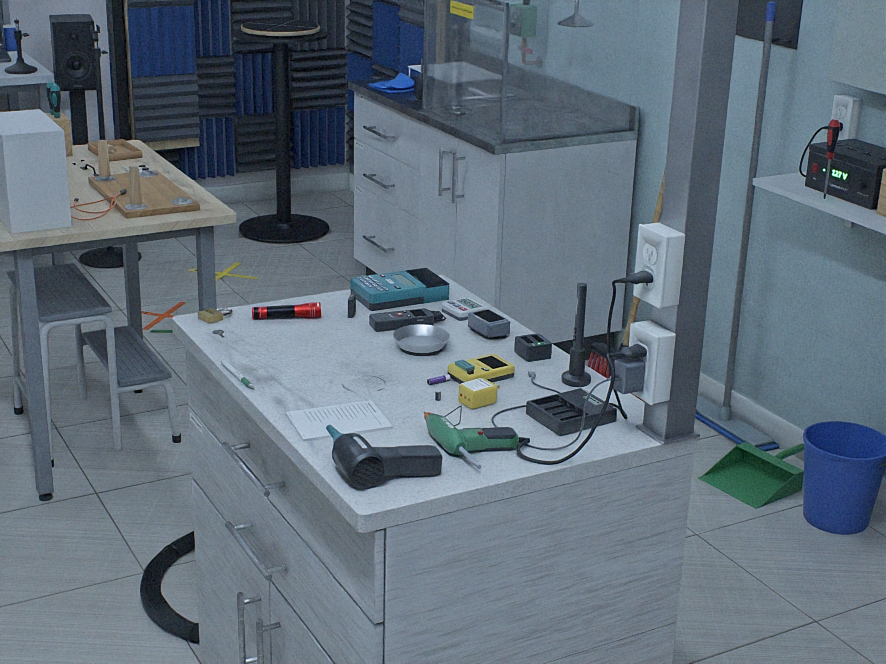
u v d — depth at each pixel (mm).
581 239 4481
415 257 4867
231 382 2318
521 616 2111
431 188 4668
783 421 4043
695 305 2071
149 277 5352
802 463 3982
